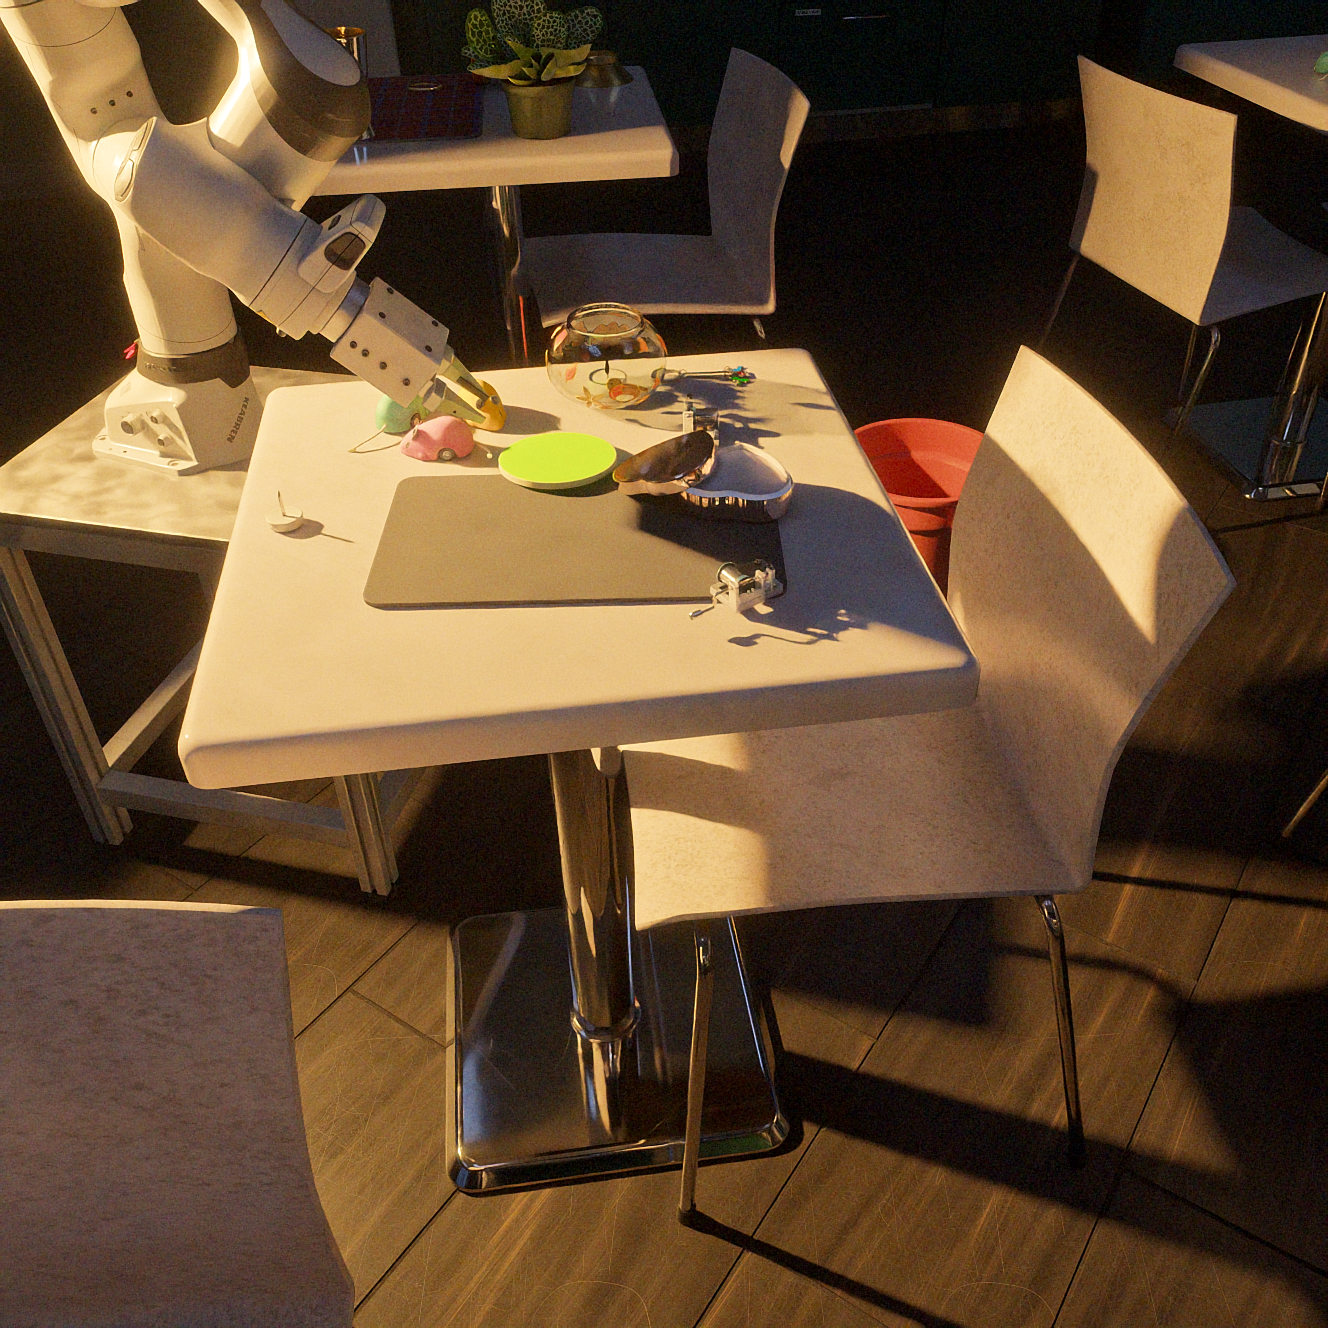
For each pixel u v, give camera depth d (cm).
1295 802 186.4
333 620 96.8
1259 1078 149.9
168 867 180.4
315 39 96.8
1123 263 234.0
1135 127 217.1
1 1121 77.0
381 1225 137.6
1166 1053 152.9
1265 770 192.0
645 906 113.3
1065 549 120.5
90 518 144.0
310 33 97.0
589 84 224.8
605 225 392.9
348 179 190.1
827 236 381.2
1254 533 244.9
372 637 95.0
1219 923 168.6
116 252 382.3
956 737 133.9
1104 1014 157.5
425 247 380.5
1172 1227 135.7
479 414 109.0
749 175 232.7
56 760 199.2
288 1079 74.7
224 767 86.4
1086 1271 132.1
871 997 160.2
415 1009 160.1
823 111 450.1
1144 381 298.6
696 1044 119.2
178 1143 77.6
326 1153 144.5
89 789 174.5
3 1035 74.6
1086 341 317.3
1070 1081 131.4
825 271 358.5
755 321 226.7
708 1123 143.5
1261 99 220.1
